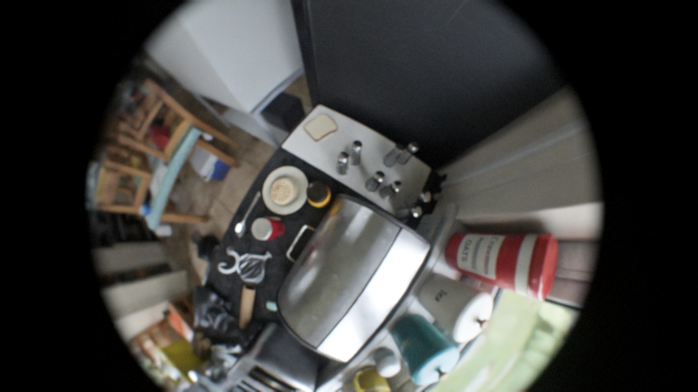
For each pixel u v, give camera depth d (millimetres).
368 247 275
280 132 1221
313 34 240
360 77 343
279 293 341
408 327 235
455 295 190
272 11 231
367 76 329
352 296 256
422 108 332
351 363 251
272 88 594
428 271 293
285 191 419
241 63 347
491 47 84
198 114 1503
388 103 388
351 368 247
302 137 487
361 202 310
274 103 999
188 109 1526
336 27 204
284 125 1088
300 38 262
